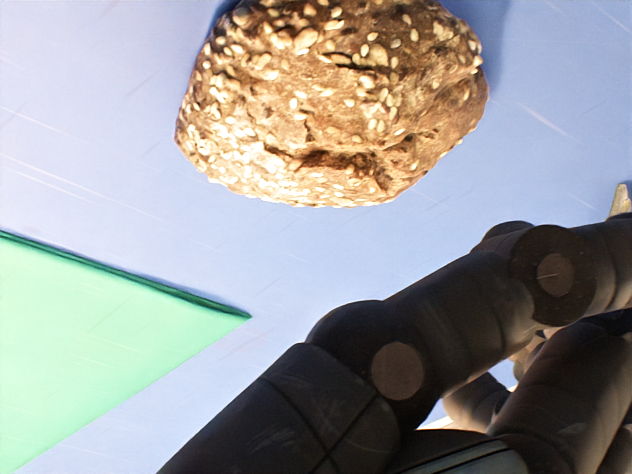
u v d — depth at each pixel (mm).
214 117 382
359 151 387
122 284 521
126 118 424
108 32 383
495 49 406
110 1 371
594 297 225
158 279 528
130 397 633
